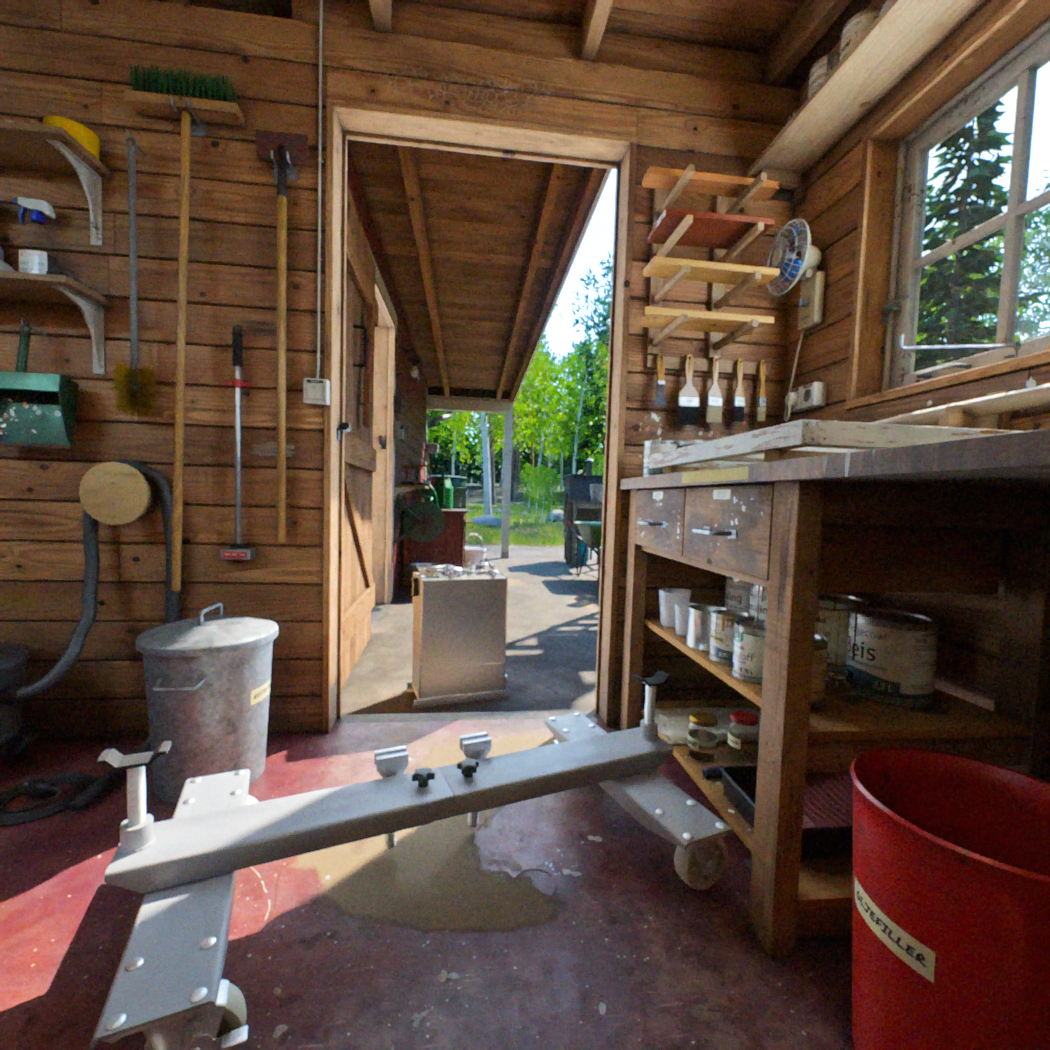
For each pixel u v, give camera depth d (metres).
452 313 4.193
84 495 1.481
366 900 1.012
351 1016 0.787
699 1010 0.814
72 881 1.038
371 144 2.295
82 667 1.614
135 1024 0.621
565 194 2.611
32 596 1.584
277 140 1.558
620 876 1.100
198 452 1.615
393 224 2.925
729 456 1.108
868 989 0.715
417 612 2.009
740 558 1.042
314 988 0.830
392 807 0.987
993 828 0.800
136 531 1.609
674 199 1.612
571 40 1.703
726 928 0.973
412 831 1.224
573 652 2.713
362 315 2.349
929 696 1.037
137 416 1.550
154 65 1.533
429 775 1.058
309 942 0.914
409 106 1.627
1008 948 0.576
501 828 1.247
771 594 0.934
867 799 0.709
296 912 0.979
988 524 0.926
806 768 0.912
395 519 3.922
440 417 6.666
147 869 0.817
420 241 2.867
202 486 1.623
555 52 1.699
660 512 1.482
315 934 0.931
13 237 1.517
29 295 1.478
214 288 1.591
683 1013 0.808
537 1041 0.759
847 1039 0.776
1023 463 0.486
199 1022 0.675
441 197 2.664
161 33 1.531
